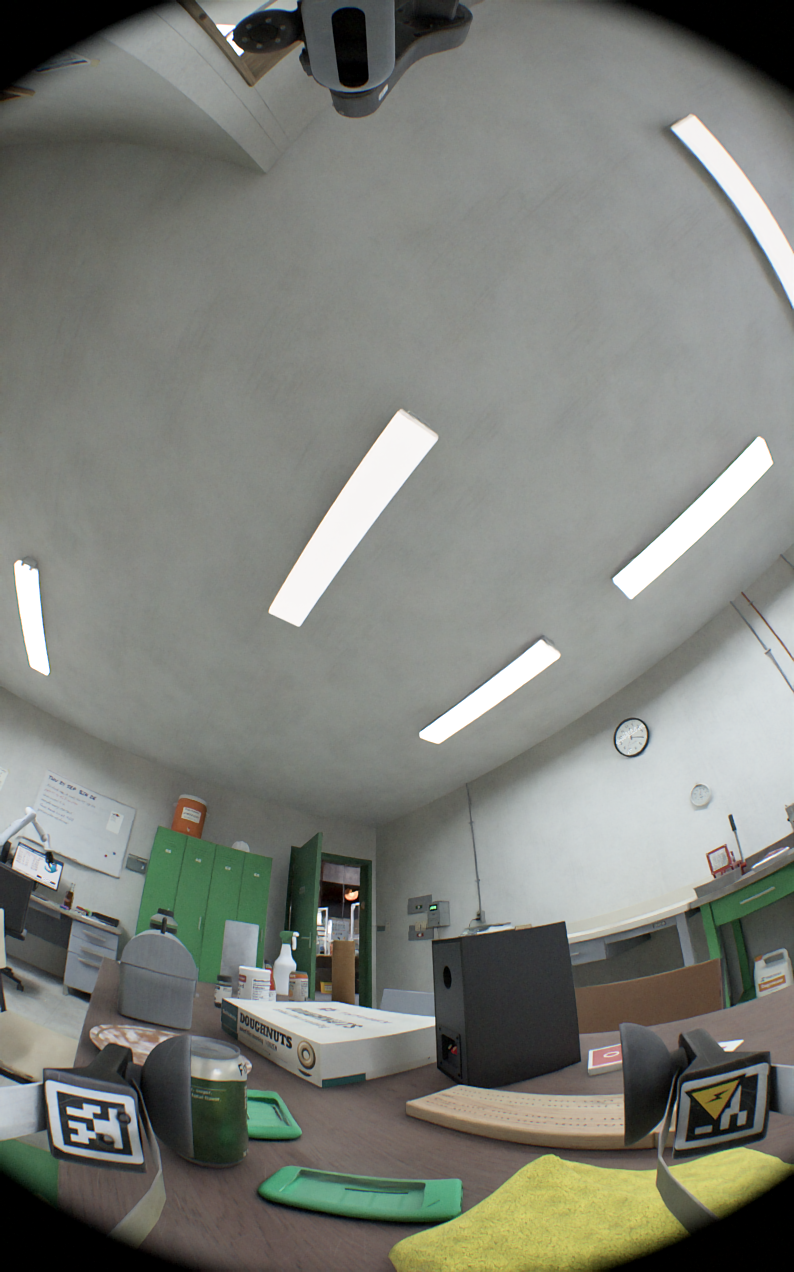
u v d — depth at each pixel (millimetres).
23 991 858
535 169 632
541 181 670
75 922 1666
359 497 1559
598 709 2862
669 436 1390
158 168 499
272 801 4143
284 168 639
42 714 2947
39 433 1220
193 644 2296
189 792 3636
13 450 1234
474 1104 183
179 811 3176
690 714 2141
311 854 3327
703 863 1589
